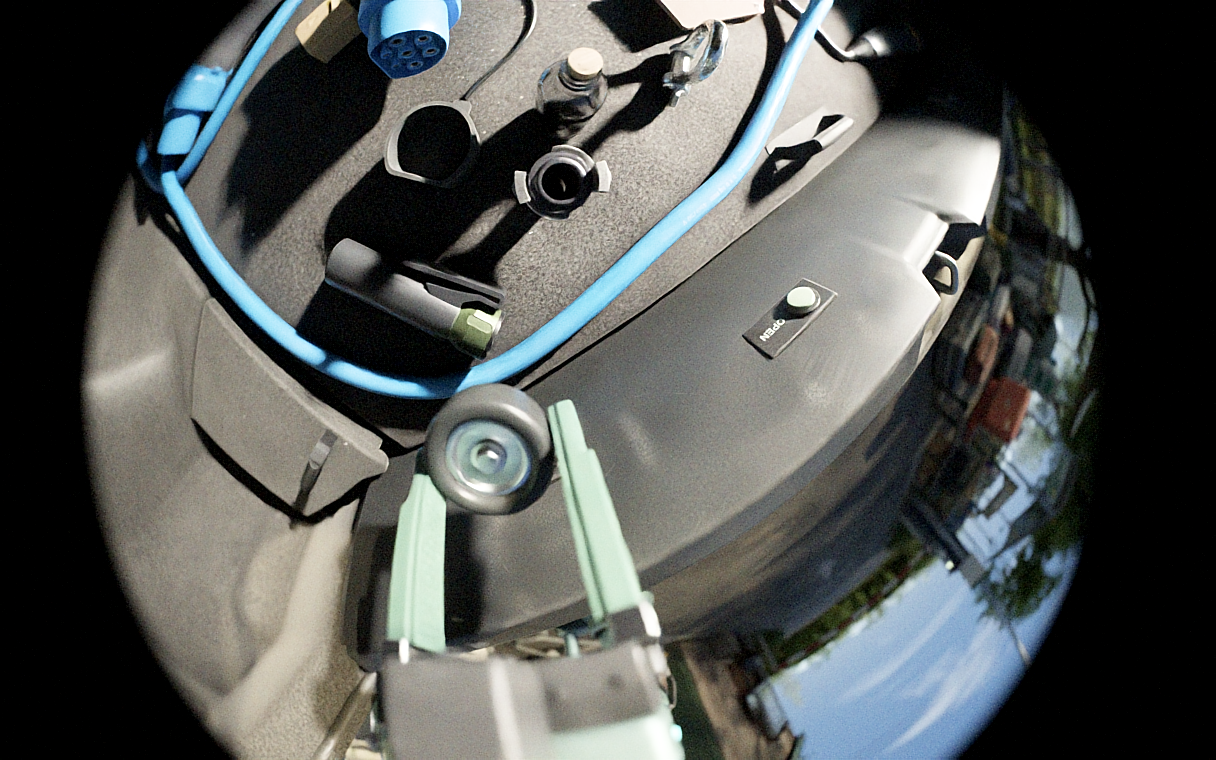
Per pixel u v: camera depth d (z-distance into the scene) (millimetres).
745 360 184
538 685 51
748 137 188
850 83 162
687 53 142
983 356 952
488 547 183
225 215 116
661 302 277
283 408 203
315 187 148
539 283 238
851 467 1650
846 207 190
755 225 260
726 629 3109
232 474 233
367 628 147
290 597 208
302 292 185
